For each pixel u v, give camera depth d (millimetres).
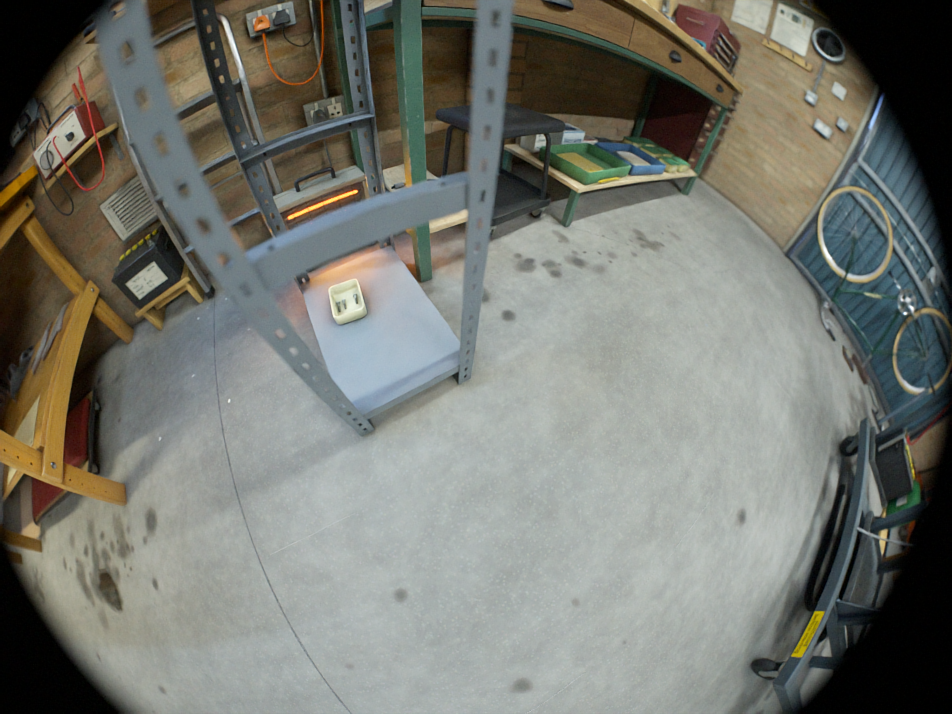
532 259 954
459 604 447
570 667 349
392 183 877
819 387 691
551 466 606
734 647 266
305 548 487
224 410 639
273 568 450
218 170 671
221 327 785
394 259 793
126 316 730
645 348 777
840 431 558
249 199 834
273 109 634
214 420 621
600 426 654
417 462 608
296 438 619
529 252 973
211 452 574
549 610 434
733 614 332
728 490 536
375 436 635
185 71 334
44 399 224
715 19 477
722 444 609
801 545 372
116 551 333
